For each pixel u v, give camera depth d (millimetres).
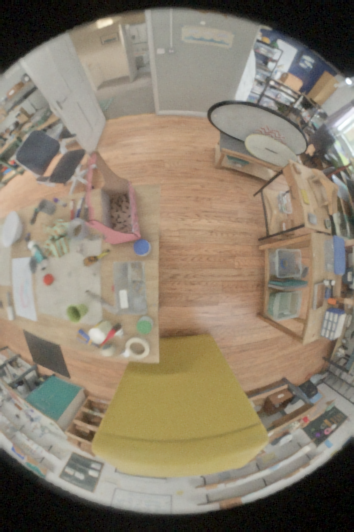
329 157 1055
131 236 580
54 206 647
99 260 651
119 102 1623
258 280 1507
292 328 1482
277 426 593
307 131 1537
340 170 811
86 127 1187
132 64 1185
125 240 628
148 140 1572
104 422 387
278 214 1312
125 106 1614
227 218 1531
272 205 1315
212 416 448
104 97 1642
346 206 948
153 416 480
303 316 1487
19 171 1432
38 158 864
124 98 1629
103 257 655
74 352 1471
